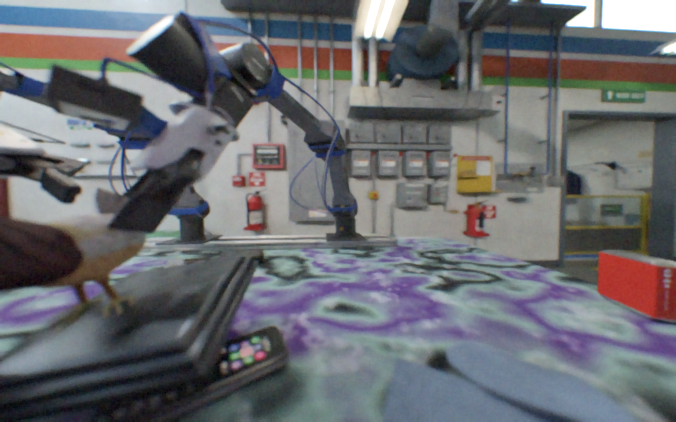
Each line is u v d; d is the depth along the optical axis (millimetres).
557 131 1991
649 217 2313
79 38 1701
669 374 166
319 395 150
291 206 1722
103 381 113
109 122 177
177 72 183
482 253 536
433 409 135
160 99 1761
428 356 186
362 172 1785
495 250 2019
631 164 2950
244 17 1787
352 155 1774
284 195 1860
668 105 2099
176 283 192
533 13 1827
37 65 1686
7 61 1670
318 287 333
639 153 2882
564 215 2045
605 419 117
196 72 189
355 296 302
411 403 139
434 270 410
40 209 1724
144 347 122
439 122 1938
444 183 1961
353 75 1718
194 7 1756
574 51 2007
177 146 176
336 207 637
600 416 119
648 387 155
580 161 3545
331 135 456
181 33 172
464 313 256
